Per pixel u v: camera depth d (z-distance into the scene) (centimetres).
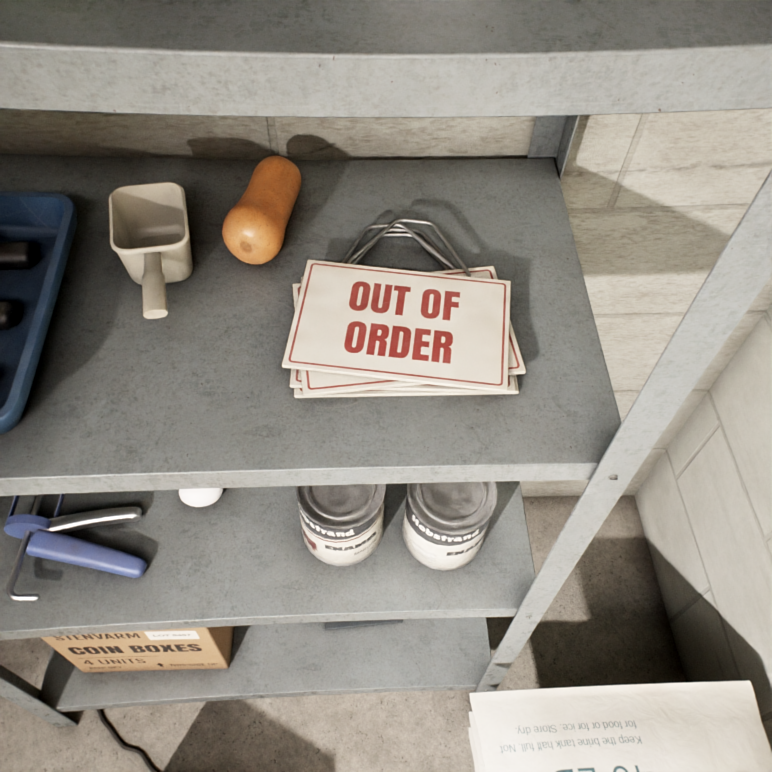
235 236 68.7
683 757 97.4
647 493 152.1
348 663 126.5
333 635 129.0
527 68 31.2
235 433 61.6
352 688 124.3
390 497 100.3
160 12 31.5
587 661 139.6
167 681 124.4
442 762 129.5
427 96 32.0
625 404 128.7
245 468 59.7
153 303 62.1
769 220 38.4
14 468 59.3
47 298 64.2
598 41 31.2
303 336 65.7
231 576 93.6
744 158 86.0
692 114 80.8
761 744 101.3
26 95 31.5
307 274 70.0
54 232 73.5
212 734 131.1
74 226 70.5
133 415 62.4
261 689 123.9
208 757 129.2
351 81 31.3
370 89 31.6
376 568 94.6
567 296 71.3
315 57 30.4
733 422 118.2
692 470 132.2
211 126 79.3
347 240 75.0
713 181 88.5
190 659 120.3
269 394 63.9
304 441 61.3
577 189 88.3
